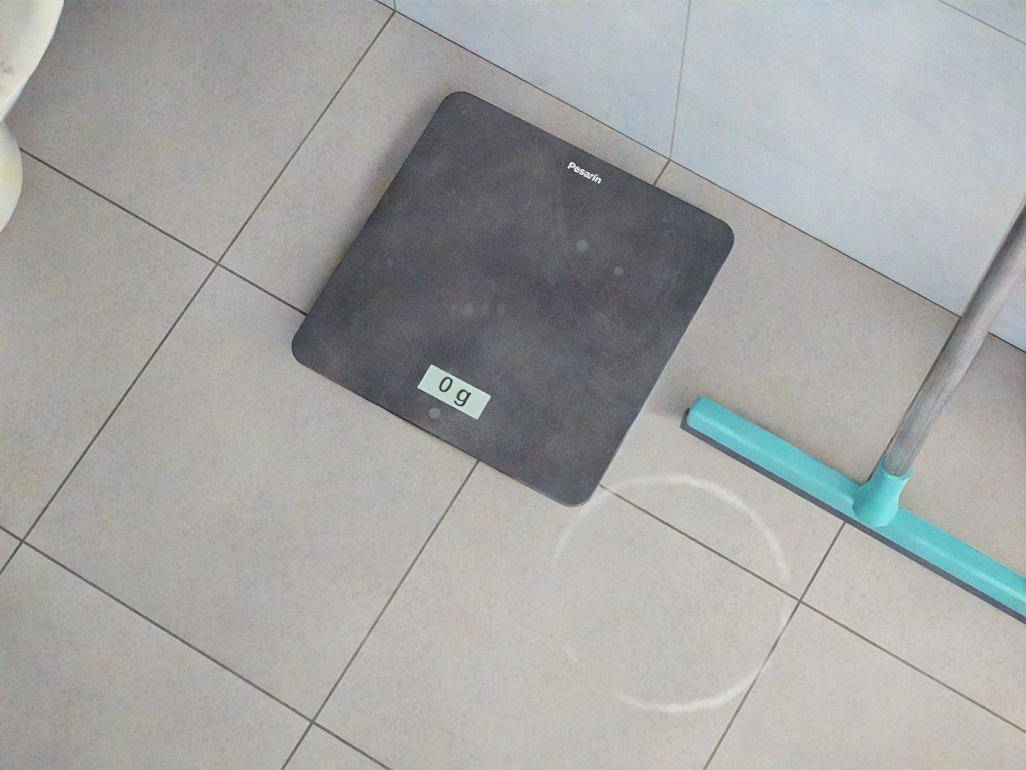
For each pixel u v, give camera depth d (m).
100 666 1.679
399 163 1.829
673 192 1.817
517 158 1.803
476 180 1.796
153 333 1.777
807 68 1.549
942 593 1.692
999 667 1.671
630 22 1.644
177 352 1.771
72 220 1.814
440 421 1.722
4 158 1.742
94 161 1.833
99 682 1.675
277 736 1.658
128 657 1.681
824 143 1.638
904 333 1.770
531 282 1.763
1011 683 1.666
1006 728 1.654
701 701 1.664
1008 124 1.457
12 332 1.779
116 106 1.851
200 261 1.799
